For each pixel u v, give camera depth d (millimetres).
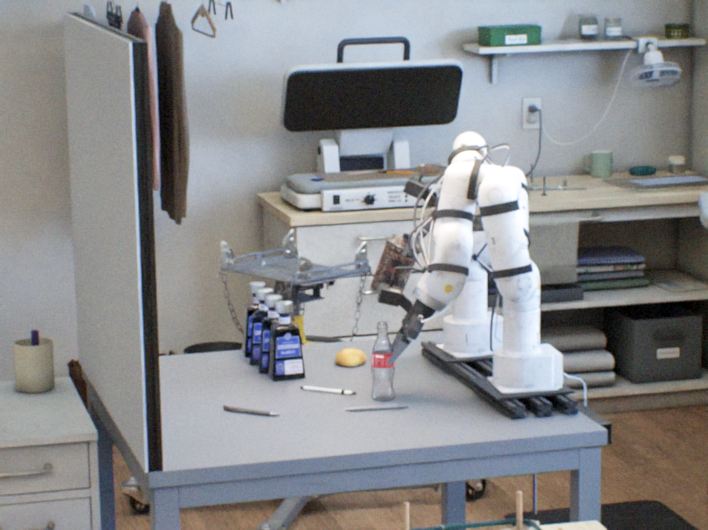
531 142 7463
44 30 6945
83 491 4210
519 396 4260
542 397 4265
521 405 4203
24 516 4188
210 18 6605
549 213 6942
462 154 4572
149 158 3766
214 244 7235
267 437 4107
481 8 7320
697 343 7248
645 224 7583
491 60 7356
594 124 7512
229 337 7313
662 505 6102
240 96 7159
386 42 6910
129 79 3736
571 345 7200
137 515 6109
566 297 7077
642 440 6820
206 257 7236
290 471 3954
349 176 6898
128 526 6006
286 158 7242
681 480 6362
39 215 7059
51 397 4461
